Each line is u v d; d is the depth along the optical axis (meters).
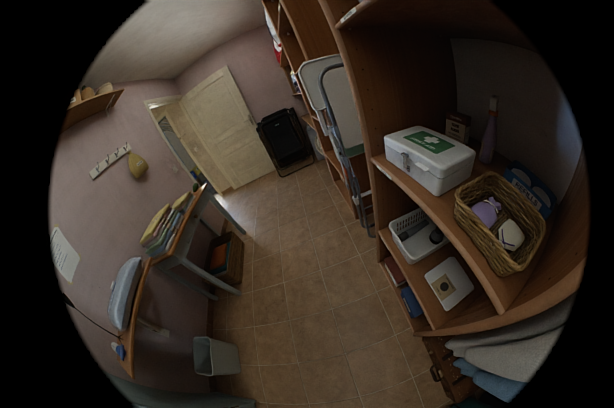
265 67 1.728
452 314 0.401
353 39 0.259
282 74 1.872
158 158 1.086
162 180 1.118
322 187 1.979
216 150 2.298
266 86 1.941
